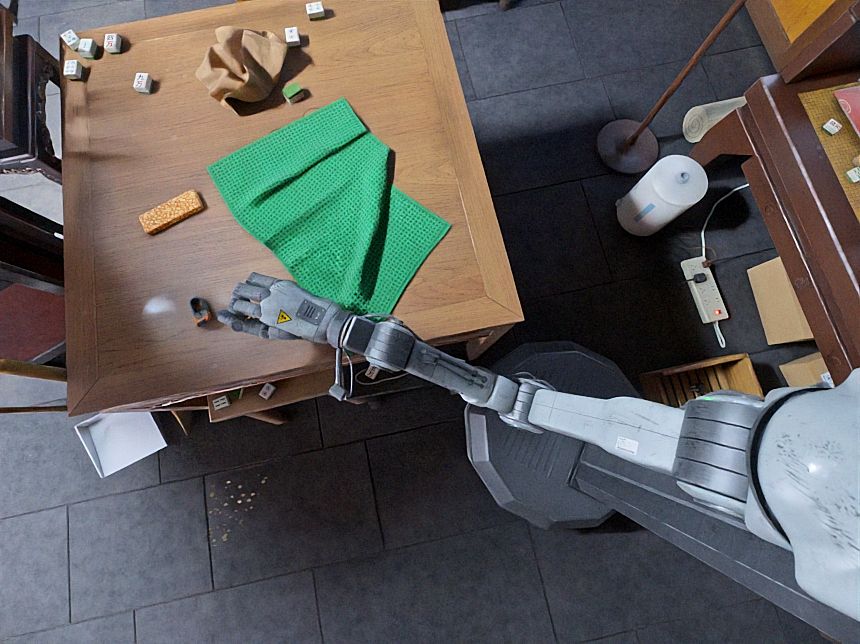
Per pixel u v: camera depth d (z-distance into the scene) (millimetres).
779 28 1660
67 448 1434
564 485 1149
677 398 1397
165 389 722
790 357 1478
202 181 809
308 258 767
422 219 784
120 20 1827
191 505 1389
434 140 824
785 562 478
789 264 1248
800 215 1170
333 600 1324
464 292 755
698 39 1778
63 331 1318
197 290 761
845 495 281
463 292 755
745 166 1328
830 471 288
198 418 1452
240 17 893
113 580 1342
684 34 1784
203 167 816
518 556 1346
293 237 776
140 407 828
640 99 1715
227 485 1403
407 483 1398
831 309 1163
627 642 1291
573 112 1704
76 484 1408
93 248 780
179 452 1427
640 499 802
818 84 1193
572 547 1351
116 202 801
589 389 1206
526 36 1789
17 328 1191
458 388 711
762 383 1459
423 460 1414
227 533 1370
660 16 1806
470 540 1358
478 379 738
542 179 1639
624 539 1355
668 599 1316
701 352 1485
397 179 806
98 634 1309
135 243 782
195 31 886
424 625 1306
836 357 1163
